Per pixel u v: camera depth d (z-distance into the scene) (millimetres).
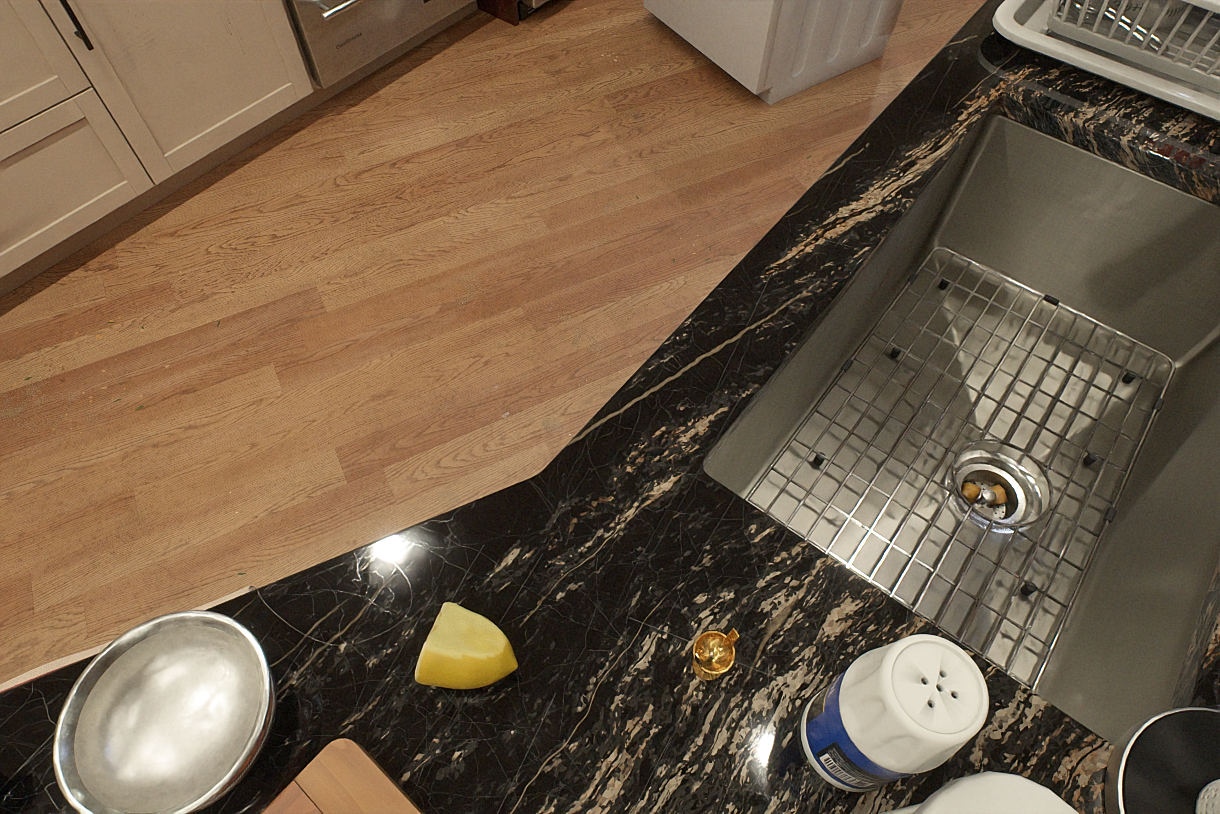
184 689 508
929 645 392
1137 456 910
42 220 1799
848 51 2428
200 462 1646
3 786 485
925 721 371
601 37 2593
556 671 532
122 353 1808
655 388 669
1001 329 1048
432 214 2092
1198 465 772
